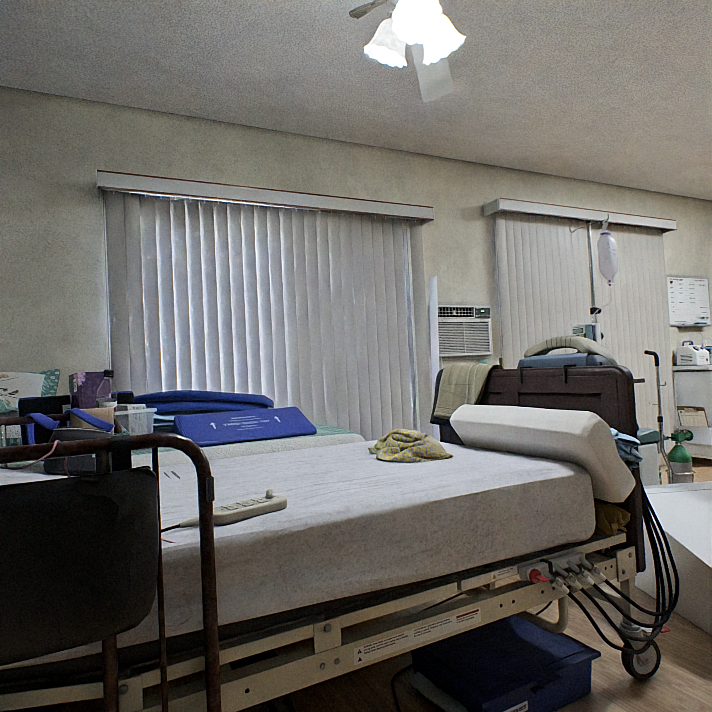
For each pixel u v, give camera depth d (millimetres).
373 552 1096
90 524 779
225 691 955
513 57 2538
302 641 1858
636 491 1507
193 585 932
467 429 1774
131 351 2704
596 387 1595
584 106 3063
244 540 978
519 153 3701
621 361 4313
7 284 2532
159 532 874
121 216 2709
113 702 825
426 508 1173
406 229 3540
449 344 3577
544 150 3670
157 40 2279
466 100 2926
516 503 1294
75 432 1557
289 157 3194
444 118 3124
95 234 2709
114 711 825
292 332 3085
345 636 1104
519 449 1618
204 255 2889
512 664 1440
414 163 3589
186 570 927
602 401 1578
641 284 4465
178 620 904
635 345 4396
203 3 2069
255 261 3007
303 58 2461
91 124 2725
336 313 3216
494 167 3897
